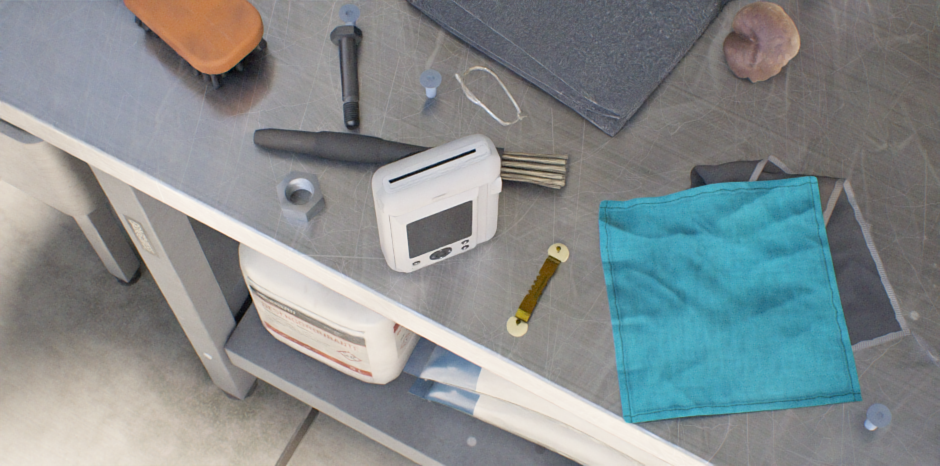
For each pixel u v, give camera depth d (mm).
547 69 1017
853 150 1004
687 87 1024
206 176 998
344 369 1633
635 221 977
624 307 953
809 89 1023
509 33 1027
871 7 1051
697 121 1013
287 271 1460
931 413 927
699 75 1028
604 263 969
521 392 1436
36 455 1836
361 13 1051
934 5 1051
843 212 981
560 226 981
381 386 1650
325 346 1579
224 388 1841
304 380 1654
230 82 1028
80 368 1883
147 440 1843
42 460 1833
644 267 959
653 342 940
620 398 932
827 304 954
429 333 975
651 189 992
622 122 1009
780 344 941
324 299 1455
